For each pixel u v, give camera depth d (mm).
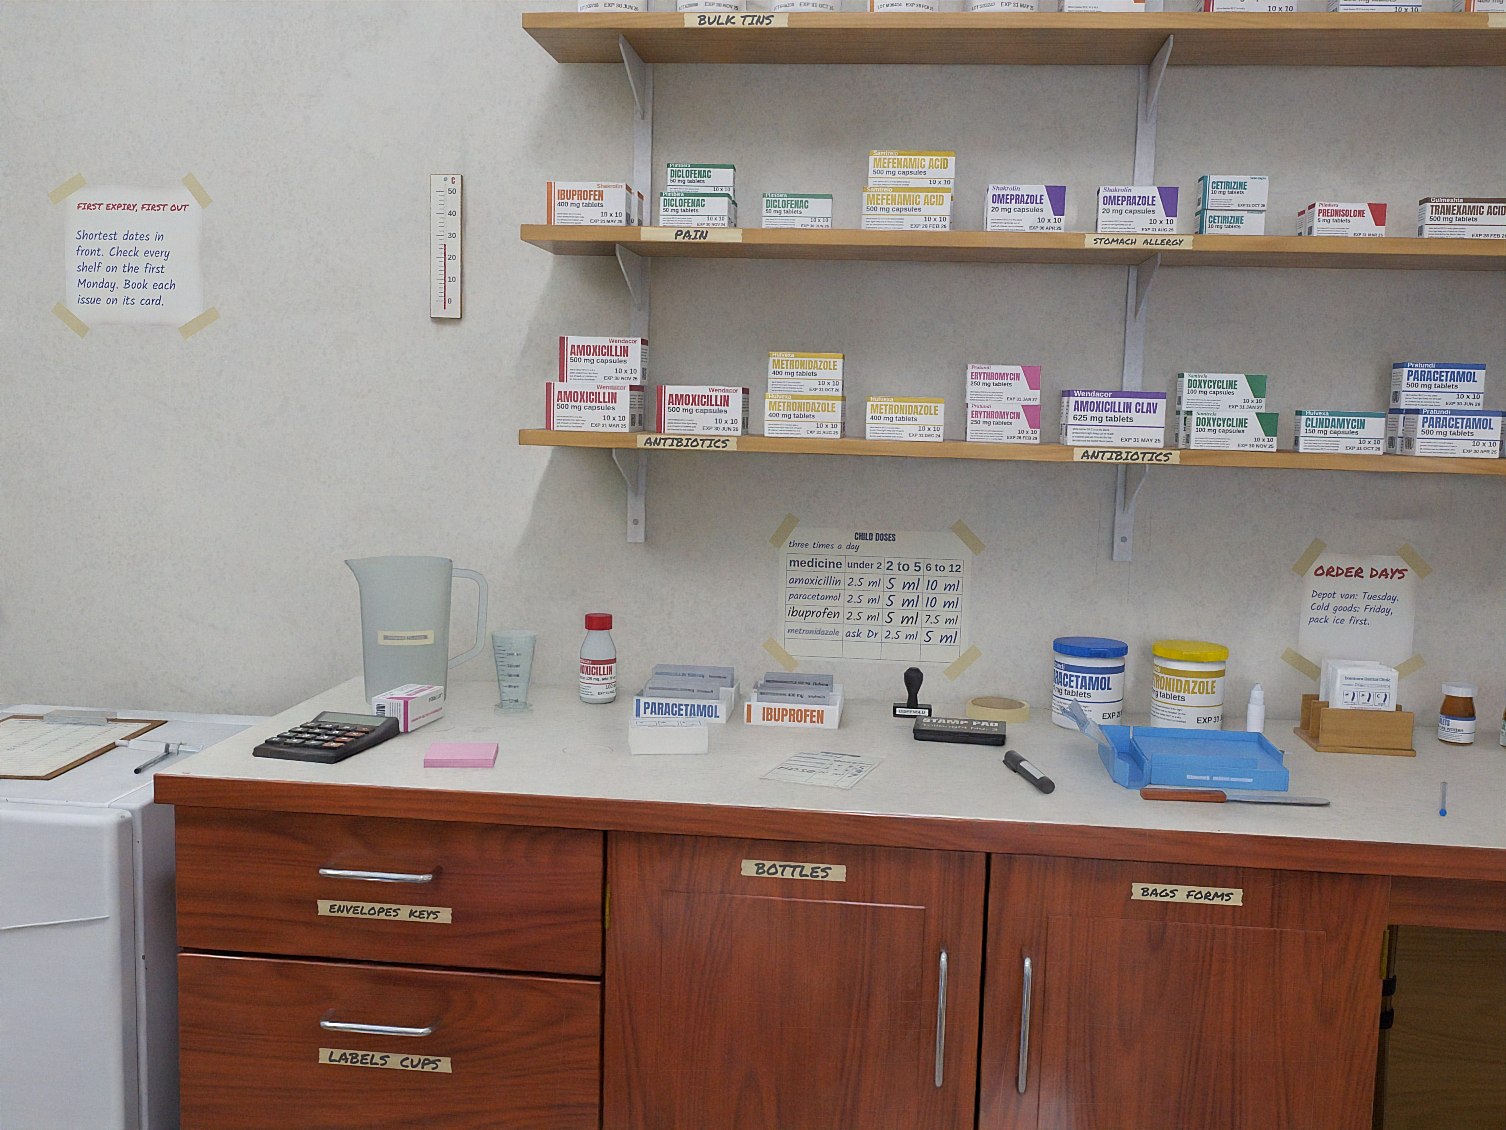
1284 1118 1465
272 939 1563
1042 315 1961
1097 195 1800
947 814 1465
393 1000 1556
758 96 1969
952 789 1562
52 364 2118
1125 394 1799
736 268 1998
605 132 1996
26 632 2169
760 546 2037
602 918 1525
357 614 2111
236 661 2139
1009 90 1933
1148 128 1907
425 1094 1564
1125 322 1943
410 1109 1568
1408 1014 1986
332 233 2052
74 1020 1604
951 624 2020
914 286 1975
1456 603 1946
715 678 1945
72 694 2172
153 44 2049
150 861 1657
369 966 1556
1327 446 1777
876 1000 1496
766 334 2003
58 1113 1619
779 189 1980
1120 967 1465
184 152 2062
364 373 2070
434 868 1523
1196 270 1934
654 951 1519
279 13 2025
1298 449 1786
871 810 1472
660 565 2055
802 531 2028
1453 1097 1992
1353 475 1942
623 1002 1529
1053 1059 1483
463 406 2060
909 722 1889
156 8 2043
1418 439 1756
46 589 2158
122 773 1762
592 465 2050
